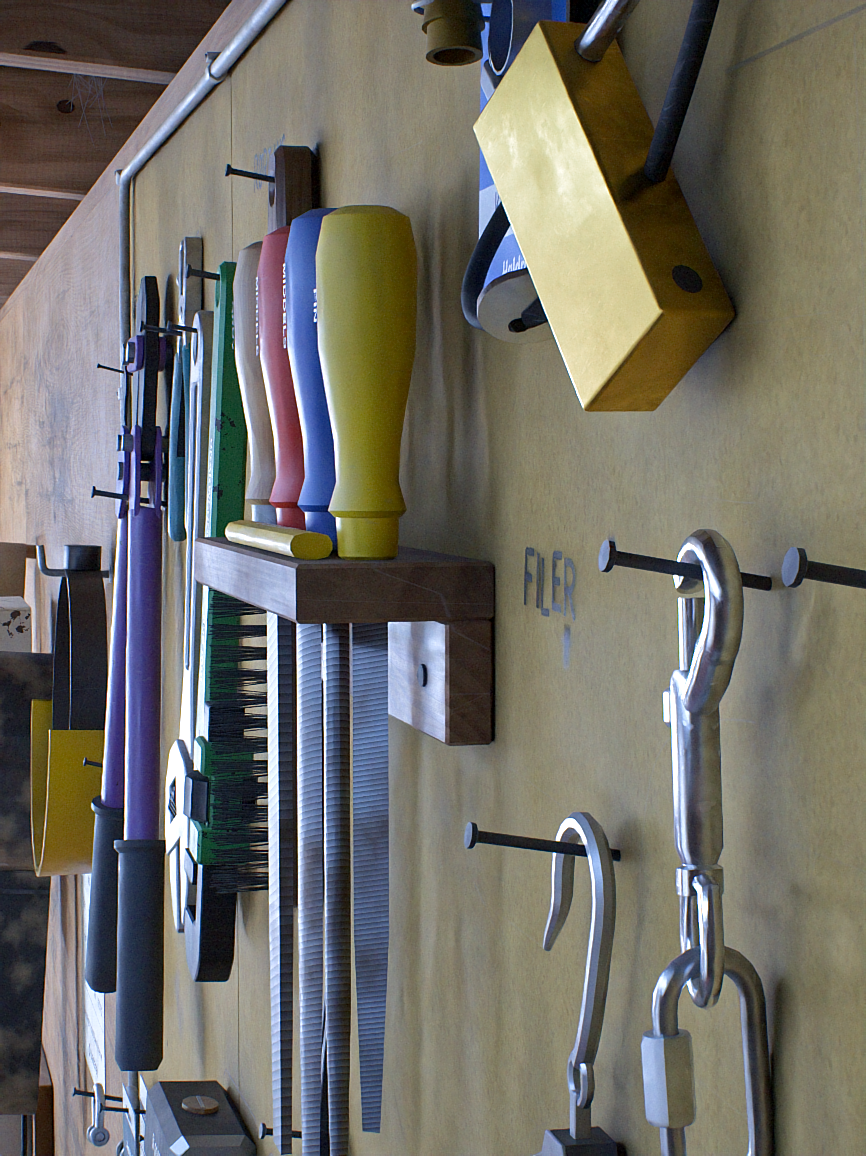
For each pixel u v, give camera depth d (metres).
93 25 1.359
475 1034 0.622
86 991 1.907
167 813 1.082
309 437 0.646
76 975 2.022
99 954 1.373
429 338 0.662
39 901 1.957
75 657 1.558
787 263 0.397
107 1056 1.732
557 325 0.442
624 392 0.434
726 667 0.397
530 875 0.566
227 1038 1.095
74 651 1.559
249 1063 1.027
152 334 1.251
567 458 0.529
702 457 0.441
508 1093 0.590
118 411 1.565
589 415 0.511
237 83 1.013
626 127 0.436
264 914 0.978
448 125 0.635
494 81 0.500
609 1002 0.504
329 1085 0.662
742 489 0.420
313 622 0.583
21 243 2.647
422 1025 0.685
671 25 0.454
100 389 1.696
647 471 0.473
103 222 1.650
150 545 1.244
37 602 2.479
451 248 0.634
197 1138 1.003
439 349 0.650
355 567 0.584
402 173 0.692
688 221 0.429
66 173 2.008
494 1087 0.603
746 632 0.420
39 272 2.546
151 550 1.243
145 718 1.226
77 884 1.993
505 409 0.581
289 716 0.745
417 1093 0.694
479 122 0.465
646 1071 0.403
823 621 0.385
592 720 0.513
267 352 0.690
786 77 0.397
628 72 0.446
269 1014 0.969
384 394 0.597
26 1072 1.963
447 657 0.592
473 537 0.615
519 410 0.568
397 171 0.699
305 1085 0.709
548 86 0.442
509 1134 0.589
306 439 0.647
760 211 0.409
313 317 0.637
